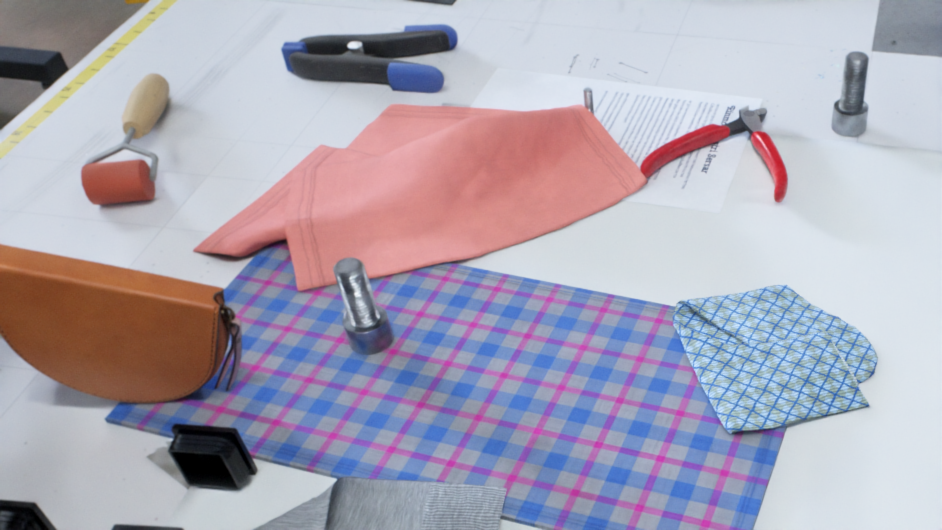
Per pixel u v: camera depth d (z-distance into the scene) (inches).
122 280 24.10
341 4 41.71
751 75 37.70
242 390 27.00
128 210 32.60
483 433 25.91
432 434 25.90
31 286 23.68
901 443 25.76
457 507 24.27
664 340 28.10
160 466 25.51
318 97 36.99
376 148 34.61
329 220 31.24
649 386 26.94
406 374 27.33
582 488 24.70
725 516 24.10
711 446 25.54
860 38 39.44
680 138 33.84
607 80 37.57
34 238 31.69
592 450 25.50
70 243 31.51
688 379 27.10
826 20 40.41
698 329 28.21
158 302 24.22
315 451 25.57
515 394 26.80
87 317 24.39
